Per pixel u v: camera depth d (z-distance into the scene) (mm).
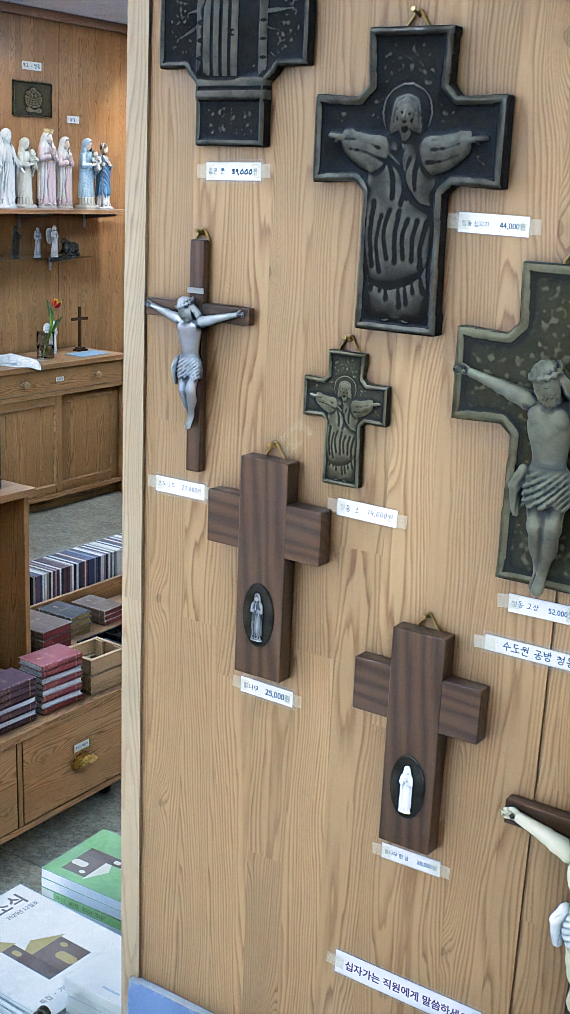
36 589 4134
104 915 1816
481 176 942
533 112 919
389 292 1004
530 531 941
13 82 6539
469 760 1064
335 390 1062
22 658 3363
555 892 1041
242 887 1250
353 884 1166
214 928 1285
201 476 1174
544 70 908
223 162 1088
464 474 1013
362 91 997
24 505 3462
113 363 7043
